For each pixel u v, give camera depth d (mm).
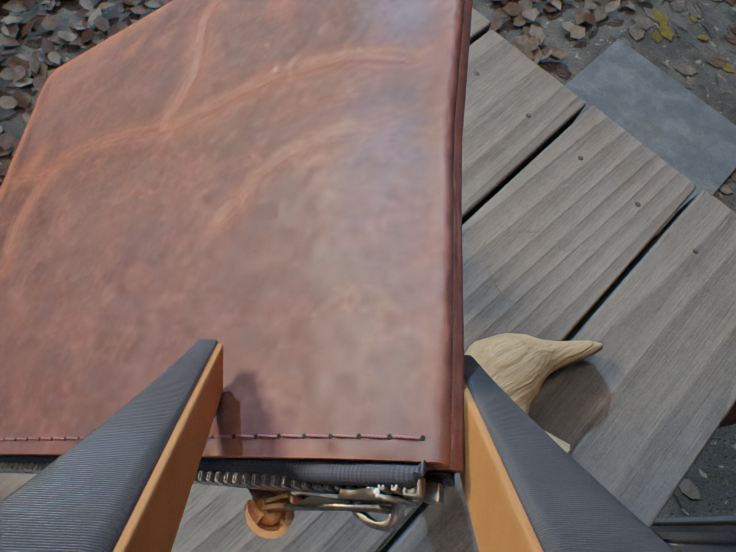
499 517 79
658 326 441
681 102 1618
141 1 1835
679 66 1682
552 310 436
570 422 403
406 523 386
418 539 362
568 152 498
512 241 456
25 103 1606
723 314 451
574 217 472
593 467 392
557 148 498
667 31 1736
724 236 481
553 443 87
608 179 491
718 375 430
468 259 446
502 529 77
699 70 1689
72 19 1760
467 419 99
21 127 1570
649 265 461
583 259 457
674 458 401
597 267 455
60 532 61
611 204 481
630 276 456
